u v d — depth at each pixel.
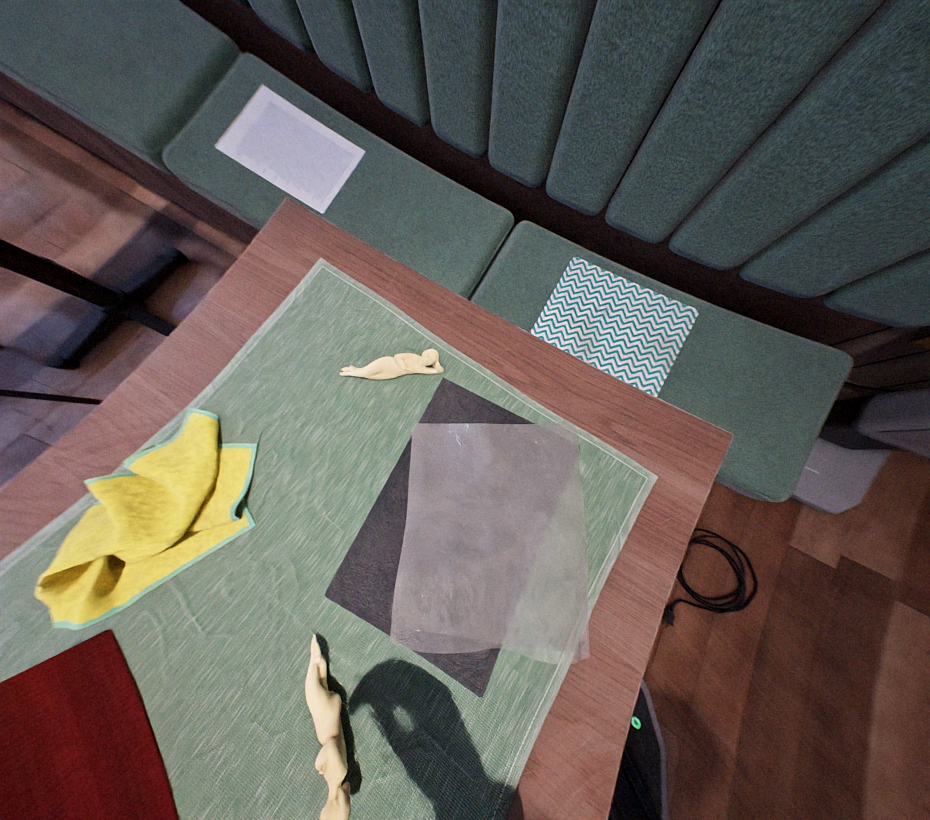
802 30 0.394
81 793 0.239
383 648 0.280
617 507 0.304
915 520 1.029
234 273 0.355
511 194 0.784
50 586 0.267
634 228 0.633
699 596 0.964
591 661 0.280
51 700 0.248
